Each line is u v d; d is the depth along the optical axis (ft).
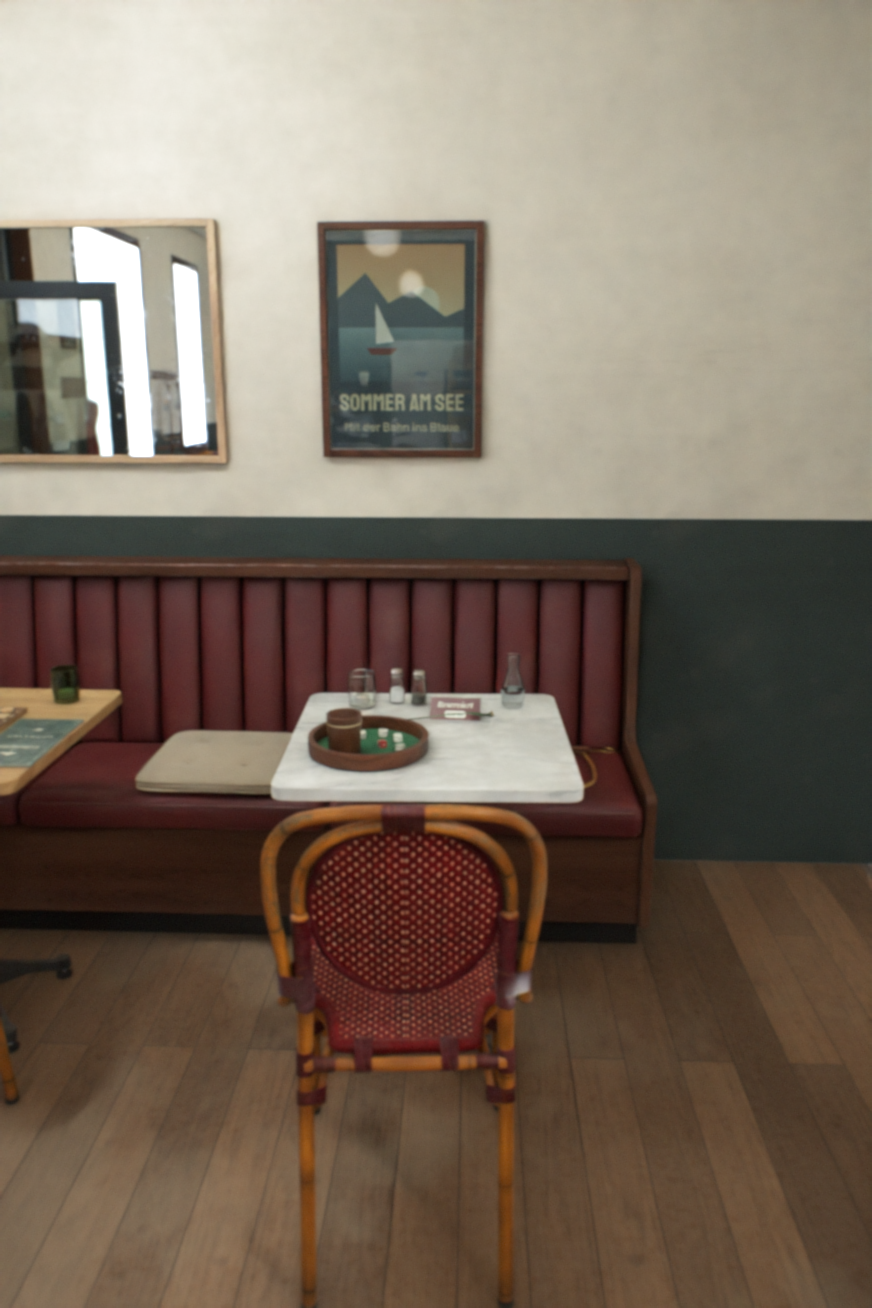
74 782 8.749
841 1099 6.996
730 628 9.882
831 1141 6.606
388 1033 5.347
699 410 9.359
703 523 9.628
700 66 8.622
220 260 9.199
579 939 8.972
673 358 9.250
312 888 4.821
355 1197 6.146
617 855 8.567
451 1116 6.831
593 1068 7.315
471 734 7.266
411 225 8.978
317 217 9.068
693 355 9.235
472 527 9.734
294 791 6.297
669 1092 7.065
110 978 8.429
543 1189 6.209
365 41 8.683
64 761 9.267
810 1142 6.597
